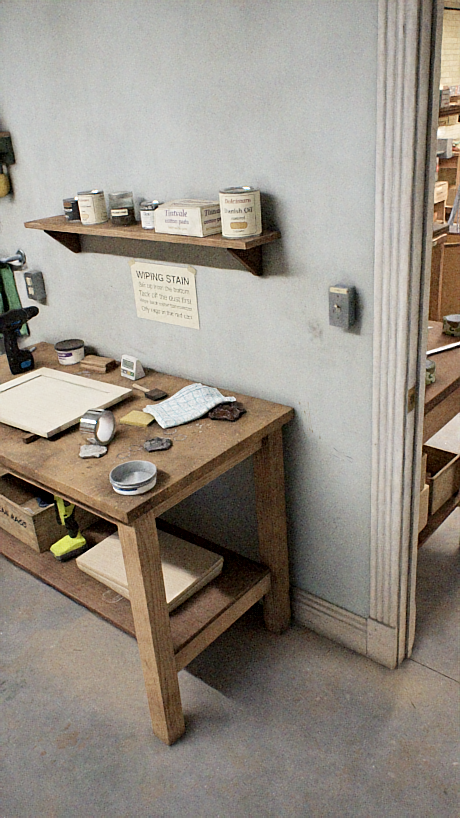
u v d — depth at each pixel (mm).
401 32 1471
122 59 2026
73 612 2567
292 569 2383
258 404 2119
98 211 2196
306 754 1949
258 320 2059
